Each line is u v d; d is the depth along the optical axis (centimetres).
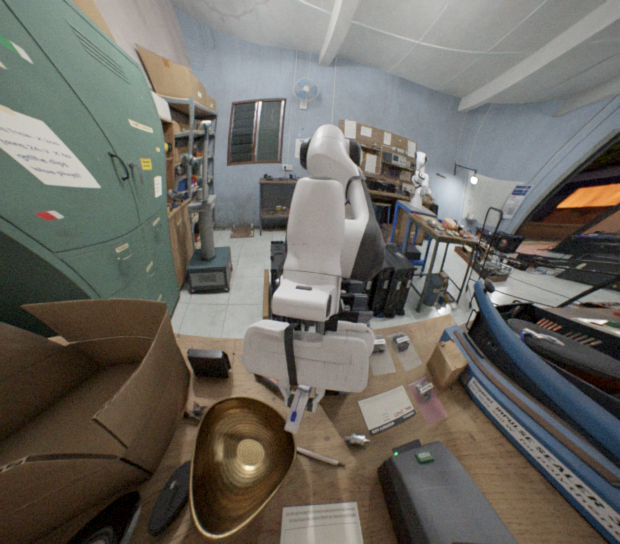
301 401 29.8
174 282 190.4
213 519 24.1
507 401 39.6
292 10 194.2
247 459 33.5
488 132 374.4
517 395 41.2
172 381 36.9
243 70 258.6
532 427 36.5
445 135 363.7
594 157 455.2
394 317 214.5
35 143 74.3
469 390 46.5
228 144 321.3
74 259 78.1
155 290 142.8
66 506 26.6
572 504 34.9
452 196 438.2
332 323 41.0
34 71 78.6
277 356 30.2
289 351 28.9
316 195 28.3
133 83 109.5
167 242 171.1
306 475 32.4
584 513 34.2
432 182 414.7
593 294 294.6
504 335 40.0
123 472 26.9
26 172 71.8
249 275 260.6
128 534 25.5
